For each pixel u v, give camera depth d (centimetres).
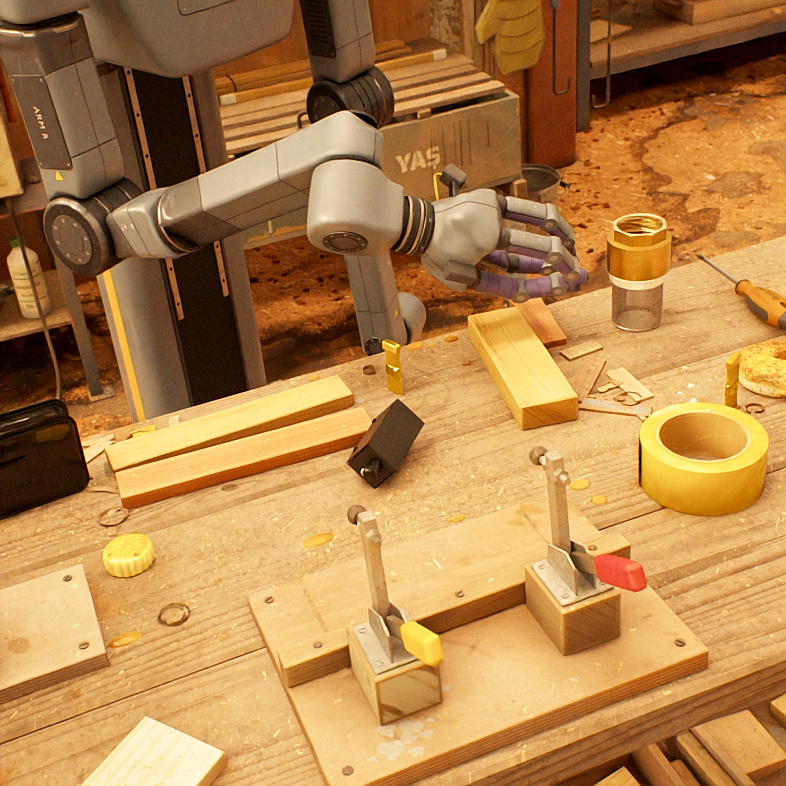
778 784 152.5
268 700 91.0
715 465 102.7
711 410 109.8
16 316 281.1
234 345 194.7
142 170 170.6
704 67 448.0
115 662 96.1
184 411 127.4
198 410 127.3
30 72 137.1
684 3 414.0
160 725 88.1
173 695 92.4
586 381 124.2
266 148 128.1
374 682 83.3
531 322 133.6
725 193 351.7
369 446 109.6
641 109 414.4
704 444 111.4
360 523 83.0
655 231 126.6
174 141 173.4
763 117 399.2
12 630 98.4
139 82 166.1
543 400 117.0
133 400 191.9
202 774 83.9
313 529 108.0
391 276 196.9
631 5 441.8
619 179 365.8
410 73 286.4
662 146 387.5
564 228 126.6
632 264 127.5
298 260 340.8
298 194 127.9
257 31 153.8
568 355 128.8
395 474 113.9
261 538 107.6
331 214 116.3
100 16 145.9
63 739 89.9
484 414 121.3
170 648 96.8
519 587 93.6
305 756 86.1
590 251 325.7
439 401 124.2
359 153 119.2
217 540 108.0
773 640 91.5
